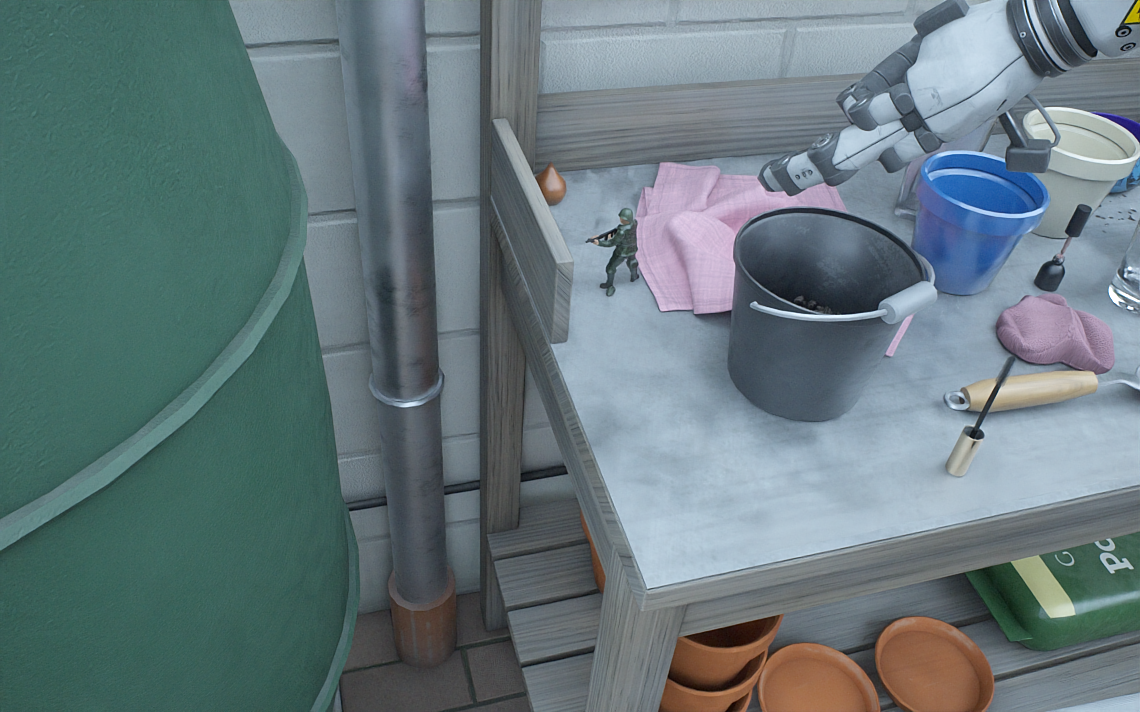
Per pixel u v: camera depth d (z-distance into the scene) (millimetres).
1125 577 1267
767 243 784
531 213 818
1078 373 780
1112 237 1011
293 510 608
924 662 1264
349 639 787
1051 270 912
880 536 681
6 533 393
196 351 460
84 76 375
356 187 937
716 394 783
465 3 932
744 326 736
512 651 1546
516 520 1384
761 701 1186
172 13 428
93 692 489
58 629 450
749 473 719
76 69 371
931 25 592
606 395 774
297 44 914
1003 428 774
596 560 1269
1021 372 830
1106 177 927
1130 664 1287
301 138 981
